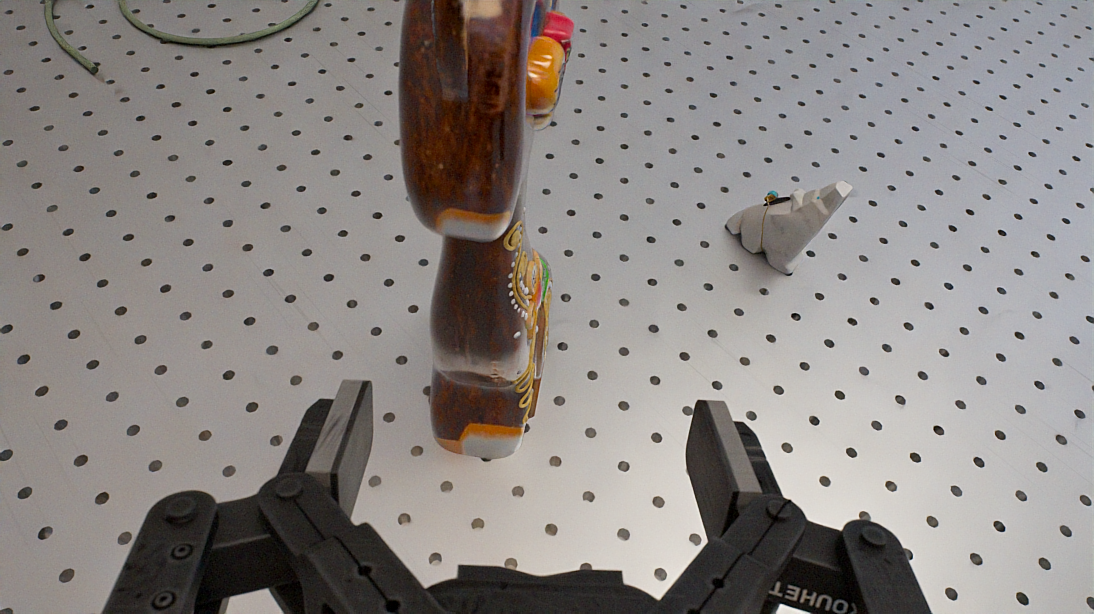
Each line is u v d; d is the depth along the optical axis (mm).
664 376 411
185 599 120
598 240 470
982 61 638
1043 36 672
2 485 343
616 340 424
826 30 646
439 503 356
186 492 141
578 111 552
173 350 394
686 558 350
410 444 373
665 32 622
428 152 201
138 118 504
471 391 345
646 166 522
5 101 500
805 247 482
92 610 314
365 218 464
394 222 464
